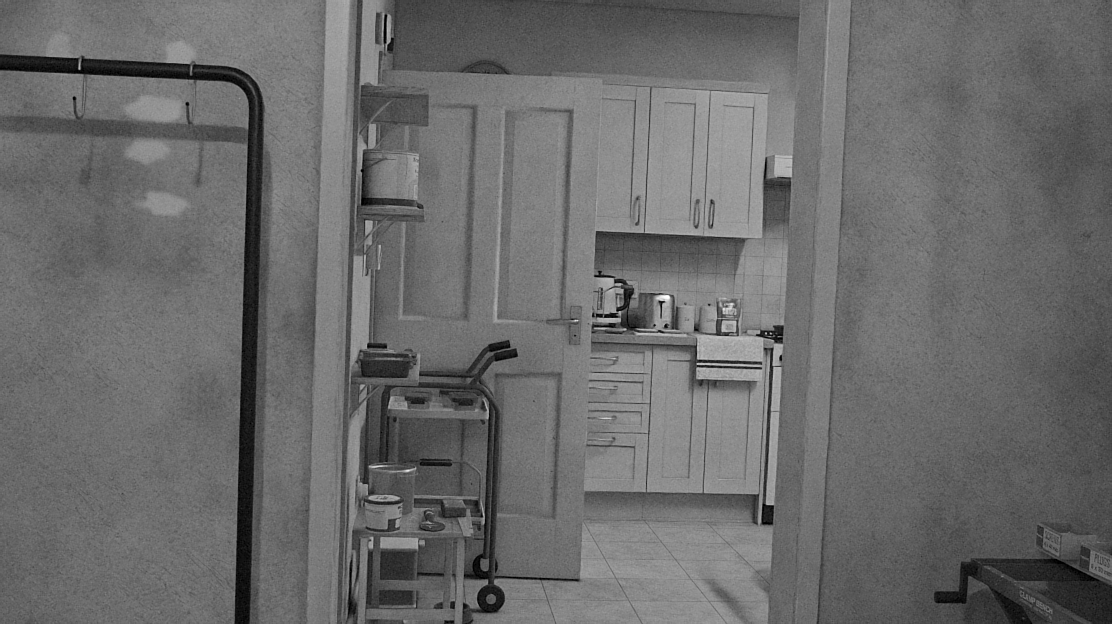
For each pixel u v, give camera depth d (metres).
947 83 2.256
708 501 5.879
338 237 2.139
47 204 2.102
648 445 5.769
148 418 2.141
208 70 1.867
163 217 2.124
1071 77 2.280
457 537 3.390
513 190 4.627
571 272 4.639
